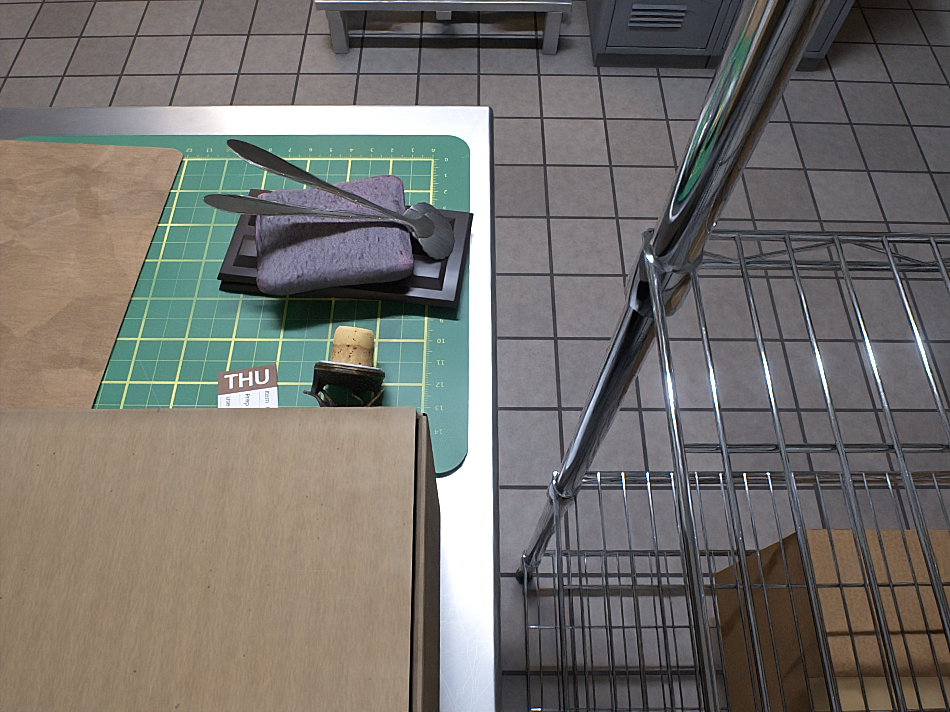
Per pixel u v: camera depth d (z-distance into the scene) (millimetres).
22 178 400
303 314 358
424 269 353
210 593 183
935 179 1592
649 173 1591
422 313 359
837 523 1212
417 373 343
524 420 1302
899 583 629
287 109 433
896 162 1616
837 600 714
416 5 1640
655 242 313
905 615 707
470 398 340
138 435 203
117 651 176
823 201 1557
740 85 224
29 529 190
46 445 202
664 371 293
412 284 353
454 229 370
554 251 1485
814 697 703
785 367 1357
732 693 927
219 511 193
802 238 328
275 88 1717
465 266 373
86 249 376
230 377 340
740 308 1421
